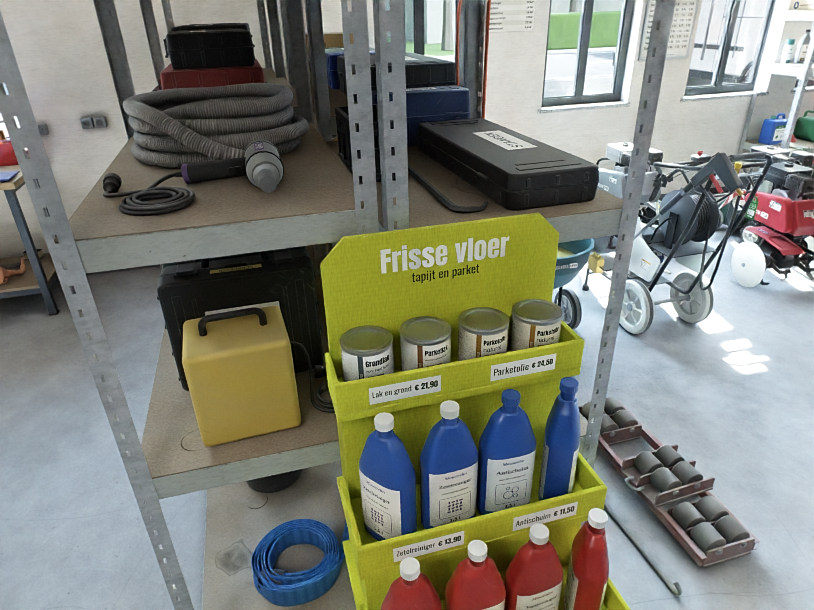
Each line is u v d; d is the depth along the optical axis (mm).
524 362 1189
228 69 1897
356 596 1327
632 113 4955
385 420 1065
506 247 1200
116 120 3899
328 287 1129
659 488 2147
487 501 1212
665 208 2886
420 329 1169
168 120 1352
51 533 2164
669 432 2574
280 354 1309
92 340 1095
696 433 2564
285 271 1476
